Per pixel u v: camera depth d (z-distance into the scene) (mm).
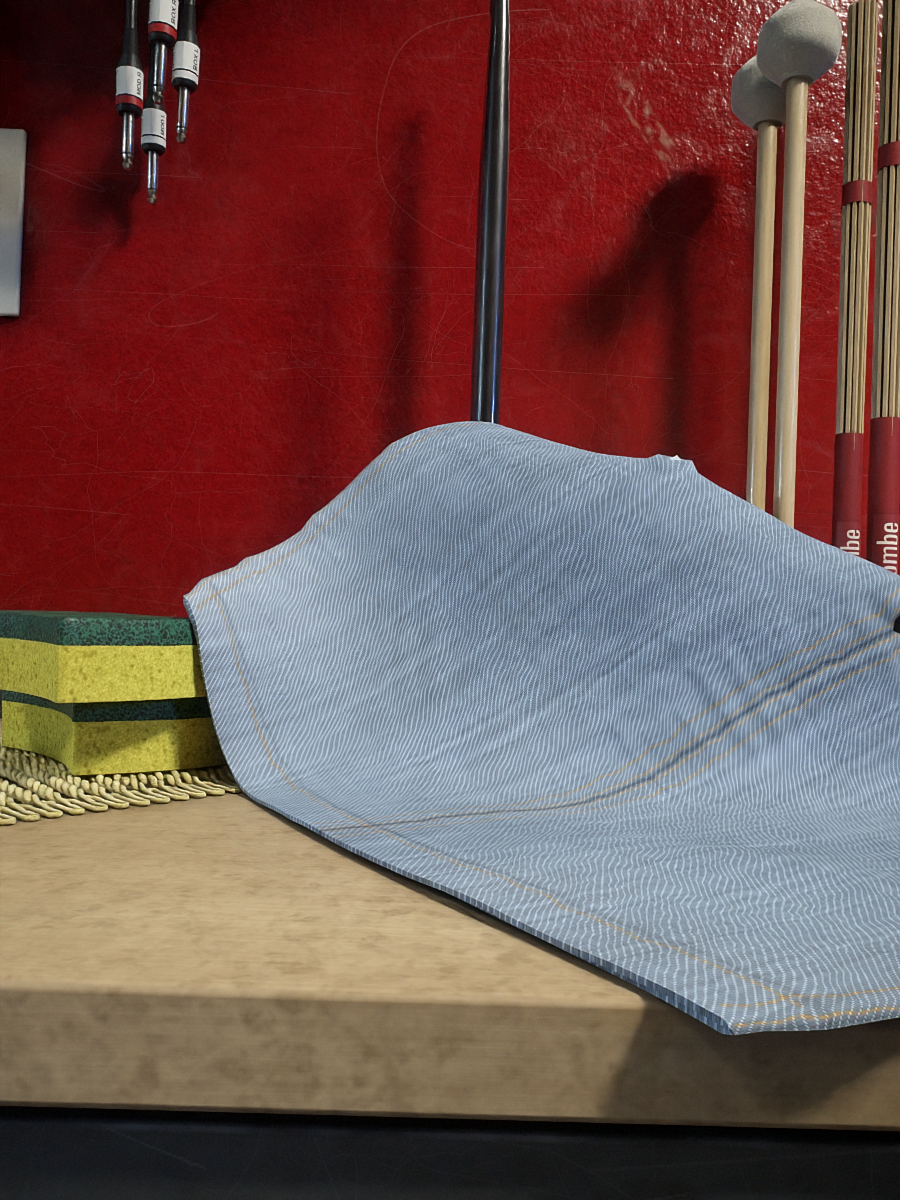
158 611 602
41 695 324
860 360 555
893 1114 169
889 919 208
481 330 507
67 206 605
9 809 291
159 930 195
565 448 401
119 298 604
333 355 606
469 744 350
